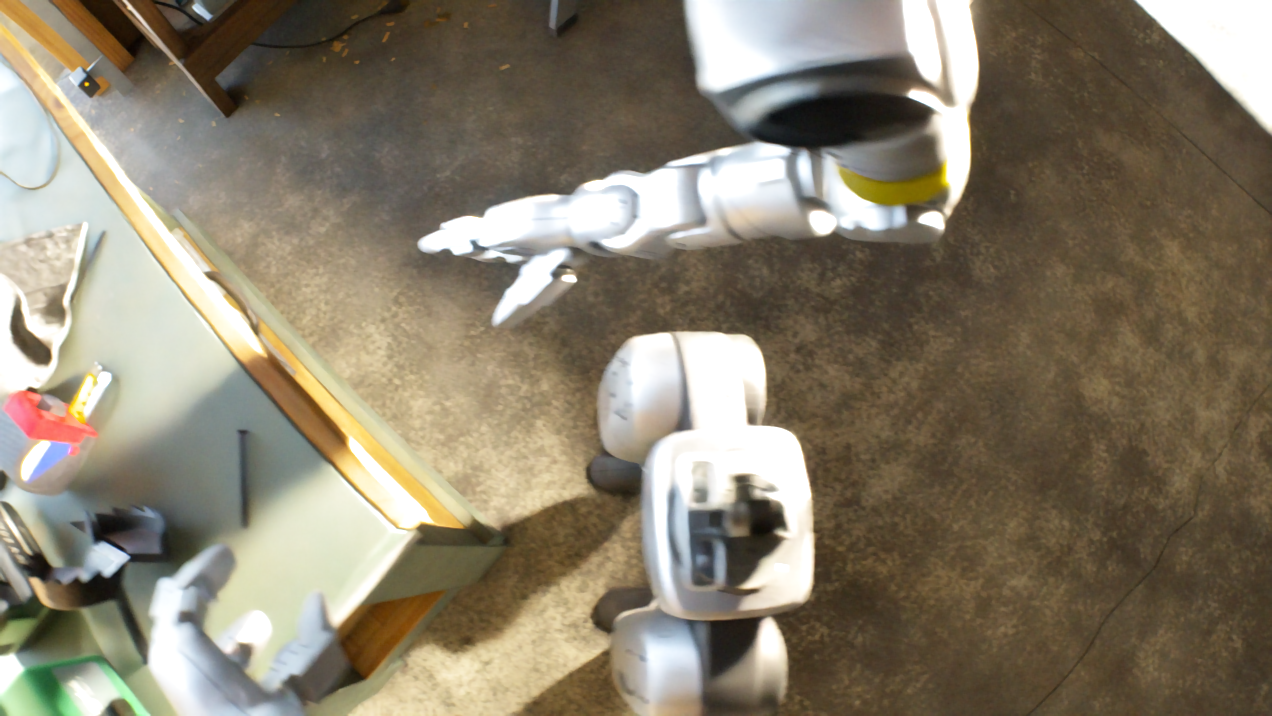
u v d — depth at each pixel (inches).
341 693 35.19
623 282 52.80
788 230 16.40
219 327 21.26
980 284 52.50
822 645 46.01
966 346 51.24
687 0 59.64
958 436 49.52
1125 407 49.76
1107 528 47.36
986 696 44.56
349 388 45.97
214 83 53.51
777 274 52.83
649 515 19.66
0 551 17.62
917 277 52.68
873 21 6.27
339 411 42.57
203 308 21.44
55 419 18.32
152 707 18.07
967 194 54.50
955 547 47.48
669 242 18.59
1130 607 45.67
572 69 57.76
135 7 41.75
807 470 49.13
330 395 42.84
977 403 50.12
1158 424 49.32
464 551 36.50
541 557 47.87
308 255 53.82
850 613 46.53
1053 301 52.09
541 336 51.84
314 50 59.20
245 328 21.96
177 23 49.61
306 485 19.96
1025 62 58.19
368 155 56.01
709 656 19.67
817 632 46.26
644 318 52.08
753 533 15.88
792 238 16.88
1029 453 49.06
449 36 59.02
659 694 20.08
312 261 53.68
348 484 19.98
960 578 46.89
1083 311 51.86
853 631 46.20
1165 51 59.23
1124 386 50.20
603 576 47.50
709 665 19.66
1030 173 55.06
